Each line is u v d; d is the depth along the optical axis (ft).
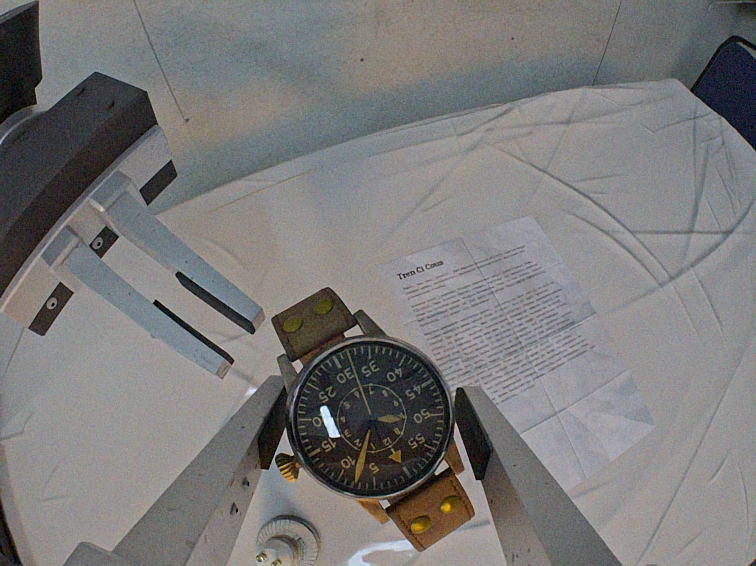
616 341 0.916
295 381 0.278
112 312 1.019
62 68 1.339
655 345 0.899
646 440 0.769
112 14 1.272
